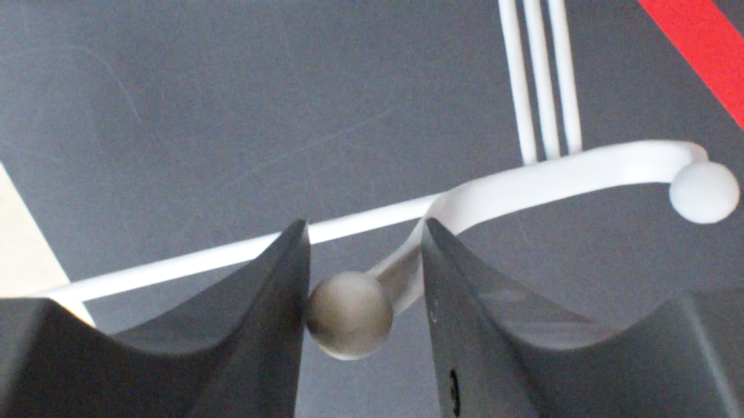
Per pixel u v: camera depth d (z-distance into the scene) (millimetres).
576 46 332
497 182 197
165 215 306
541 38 195
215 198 309
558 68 199
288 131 317
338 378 294
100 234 303
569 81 199
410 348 298
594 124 324
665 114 326
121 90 318
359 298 130
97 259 301
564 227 312
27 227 1188
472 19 333
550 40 332
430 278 135
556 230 312
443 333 120
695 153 174
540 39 195
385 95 323
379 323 131
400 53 327
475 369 91
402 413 292
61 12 325
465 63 328
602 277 308
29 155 310
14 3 326
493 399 80
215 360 70
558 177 201
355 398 293
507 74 327
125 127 314
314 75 323
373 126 319
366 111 321
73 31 324
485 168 317
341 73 324
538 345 64
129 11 327
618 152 201
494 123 322
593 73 329
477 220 196
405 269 149
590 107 325
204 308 88
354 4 332
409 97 323
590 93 327
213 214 307
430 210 176
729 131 326
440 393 129
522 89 197
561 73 199
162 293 299
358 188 312
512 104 324
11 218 1190
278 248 119
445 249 119
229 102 319
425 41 329
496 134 321
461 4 334
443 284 117
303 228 137
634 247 312
